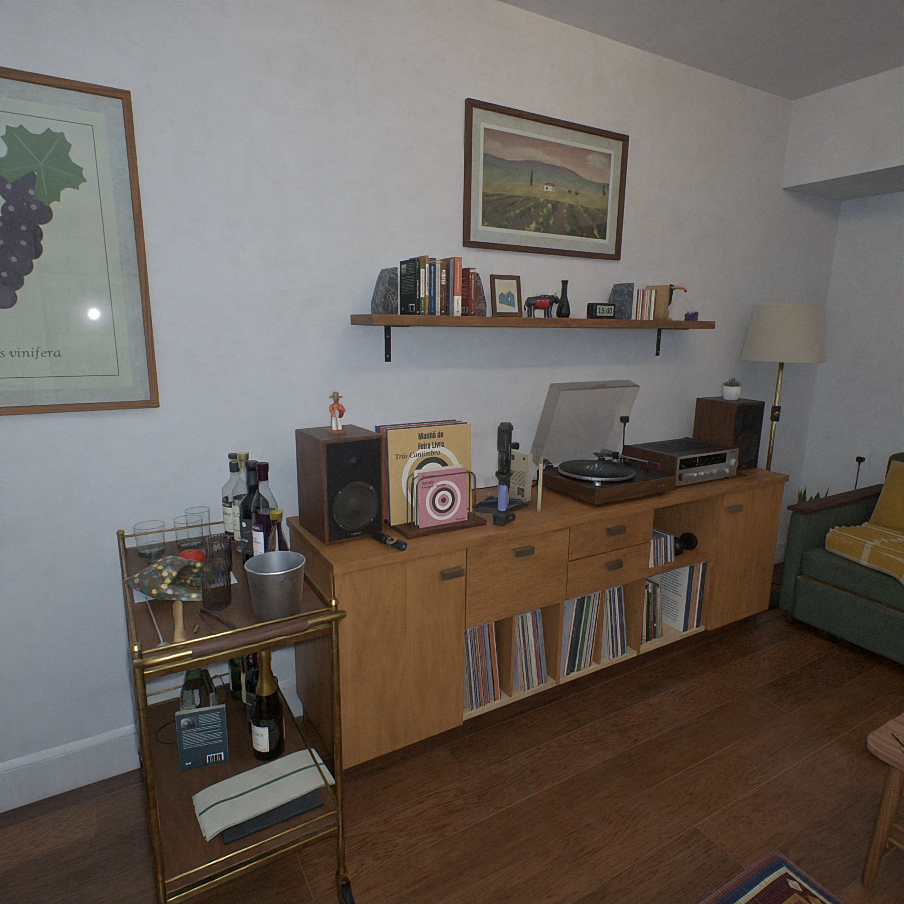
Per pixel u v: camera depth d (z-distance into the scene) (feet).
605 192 8.269
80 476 5.722
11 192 5.053
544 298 7.616
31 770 5.944
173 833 4.702
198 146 5.707
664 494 7.964
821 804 6.109
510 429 6.456
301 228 6.326
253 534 5.060
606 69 7.926
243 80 5.796
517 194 7.560
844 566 8.814
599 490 7.235
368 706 6.027
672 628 8.812
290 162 6.150
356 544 6.018
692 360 9.887
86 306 5.469
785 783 6.380
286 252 6.295
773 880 5.247
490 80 7.110
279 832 4.721
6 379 5.272
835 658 8.809
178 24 5.449
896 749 4.915
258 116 5.920
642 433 9.605
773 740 7.039
